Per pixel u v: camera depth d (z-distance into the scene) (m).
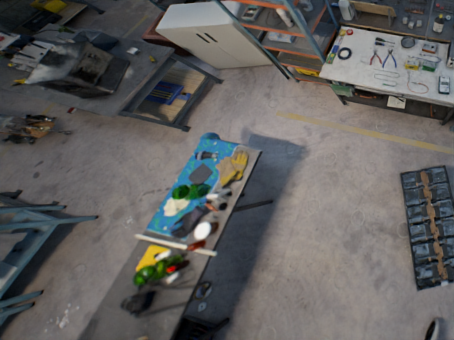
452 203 2.056
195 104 2.671
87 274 1.865
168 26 2.168
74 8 3.187
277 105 2.681
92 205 2.123
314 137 2.495
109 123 2.535
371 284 1.875
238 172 1.626
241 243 2.001
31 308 1.748
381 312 1.789
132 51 2.088
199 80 2.617
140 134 2.478
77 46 1.761
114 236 2.004
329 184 2.258
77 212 2.091
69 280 1.842
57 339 1.665
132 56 2.120
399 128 2.562
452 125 2.589
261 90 2.779
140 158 2.350
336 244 2.010
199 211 1.453
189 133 2.494
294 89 2.793
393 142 2.481
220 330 1.718
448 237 1.950
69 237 1.992
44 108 2.612
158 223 1.476
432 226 1.979
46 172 2.261
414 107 2.486
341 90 1.968
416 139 2.502
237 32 2.326
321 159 2.378
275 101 2.707
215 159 1.688
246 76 2.877
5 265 1.655
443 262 1.851
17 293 1.790
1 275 1.625
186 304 1.280
